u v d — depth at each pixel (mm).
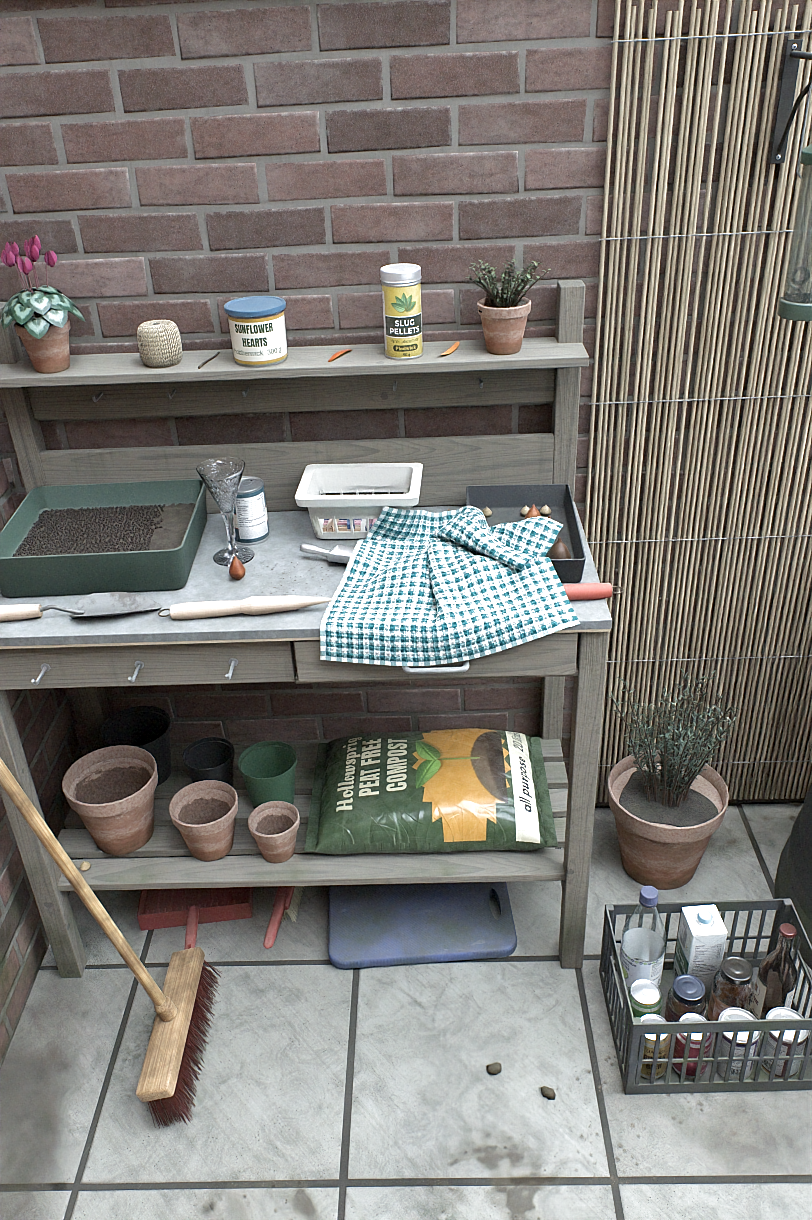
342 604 1676
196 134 1699
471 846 1979
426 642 1613
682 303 1819
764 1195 1670
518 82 1654
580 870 1922
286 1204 1689
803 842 2077
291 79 1655
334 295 1839
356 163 1722
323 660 1661
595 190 1741
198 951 1999
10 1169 1763
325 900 2256
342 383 1889
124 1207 1696
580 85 1656
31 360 1792
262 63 1645
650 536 2089
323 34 1621
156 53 1640
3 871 1967
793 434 1947
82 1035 1985
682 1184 1691
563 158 1713
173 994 1922
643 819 2148
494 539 1706
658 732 2152
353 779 2056
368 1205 1681
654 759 2190
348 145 1705
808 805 2093
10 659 1687
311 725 2358
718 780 2213
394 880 1963
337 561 1788
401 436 1980
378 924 2154
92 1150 1783
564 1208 1665
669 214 1758
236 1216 1676
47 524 1900
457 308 1849
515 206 1753
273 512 2003
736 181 1731
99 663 1689
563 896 1987
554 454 1937
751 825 2401
